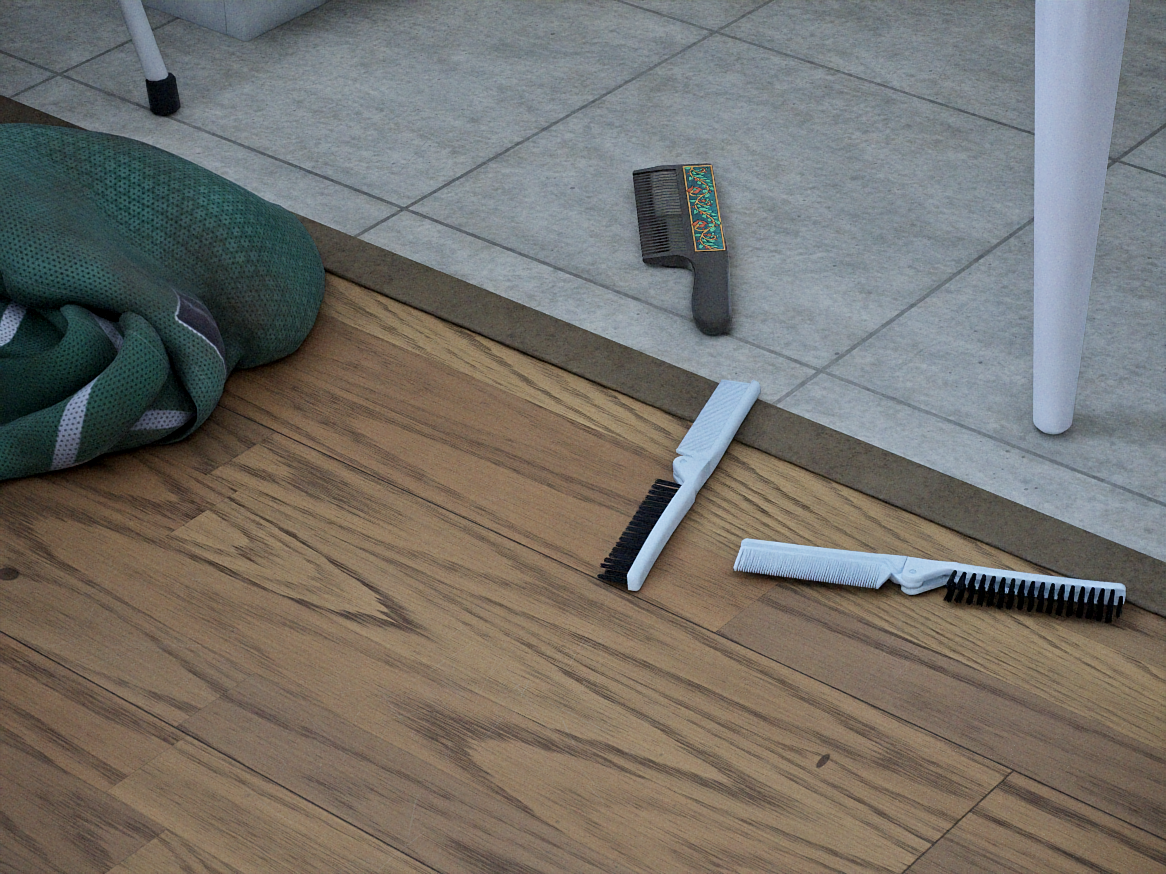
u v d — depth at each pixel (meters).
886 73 1.915
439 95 1.905
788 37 1.964
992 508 1.493
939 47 1.945
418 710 1.372
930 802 1.308
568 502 1.512
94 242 1.560
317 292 1.657
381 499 1.519
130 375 1.522
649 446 1.554
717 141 1.842
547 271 1.711
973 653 1.398
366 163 1.829
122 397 1.523
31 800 1.325
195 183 1.616
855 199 1.774
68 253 1.545
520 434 1.567
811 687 1.379
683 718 1.362
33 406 1.542
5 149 1.594
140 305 1.549
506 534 1.490
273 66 1.947
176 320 1.556
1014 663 1.390
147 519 1.509
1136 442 1.545
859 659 1.396
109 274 1.548
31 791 1.331
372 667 1.401
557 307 1.677
